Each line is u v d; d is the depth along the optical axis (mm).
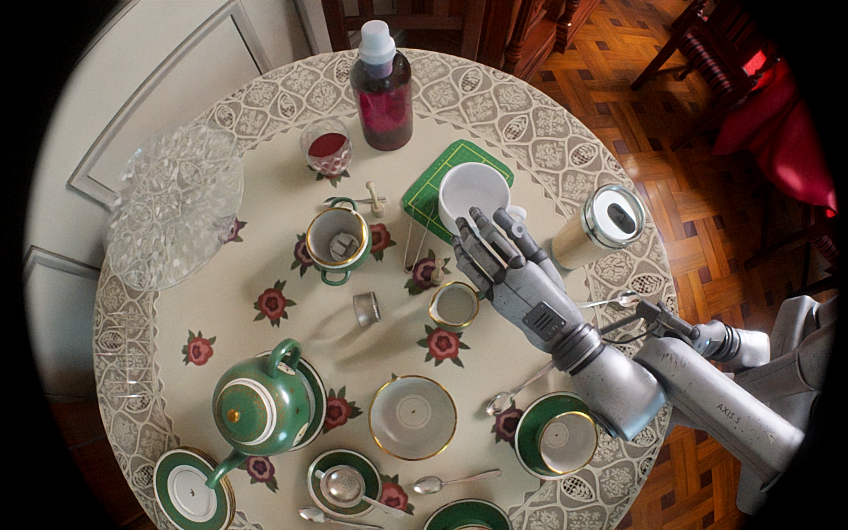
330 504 457
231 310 534
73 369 698
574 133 631
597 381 336
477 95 645
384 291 549
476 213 421
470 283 556
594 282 561
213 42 664
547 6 1271
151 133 658
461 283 469
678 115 1570
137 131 618
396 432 484
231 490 447
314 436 481
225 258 555
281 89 639
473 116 632
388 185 592
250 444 377
